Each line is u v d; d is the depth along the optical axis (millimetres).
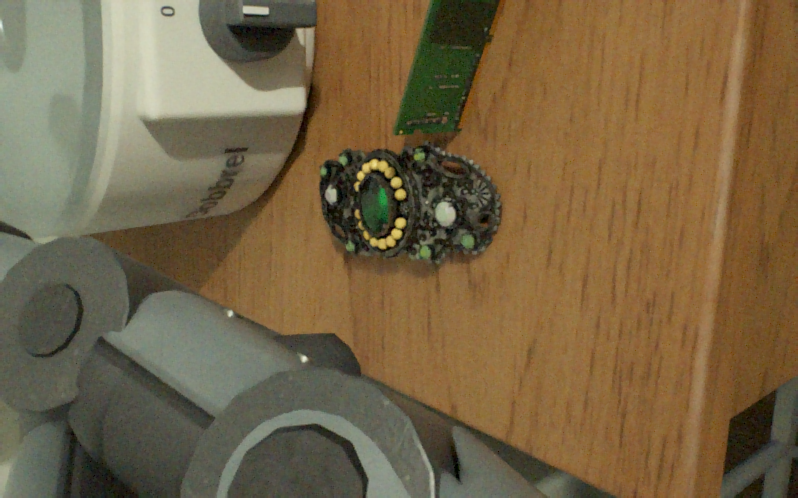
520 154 233
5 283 81
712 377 202
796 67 231
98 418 72
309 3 251
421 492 58
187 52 253
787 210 246
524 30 225
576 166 218
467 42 228
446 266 264
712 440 209
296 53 281
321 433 61
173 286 86
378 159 268
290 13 247
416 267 275
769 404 1152
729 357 207
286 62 279
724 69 183
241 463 62
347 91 291
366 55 280
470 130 247
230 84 266
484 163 244
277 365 71
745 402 252
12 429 556
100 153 260
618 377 218
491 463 64
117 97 250
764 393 262
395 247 267
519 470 1006
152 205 298
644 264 206
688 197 194
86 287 77
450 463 64
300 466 60
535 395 242
